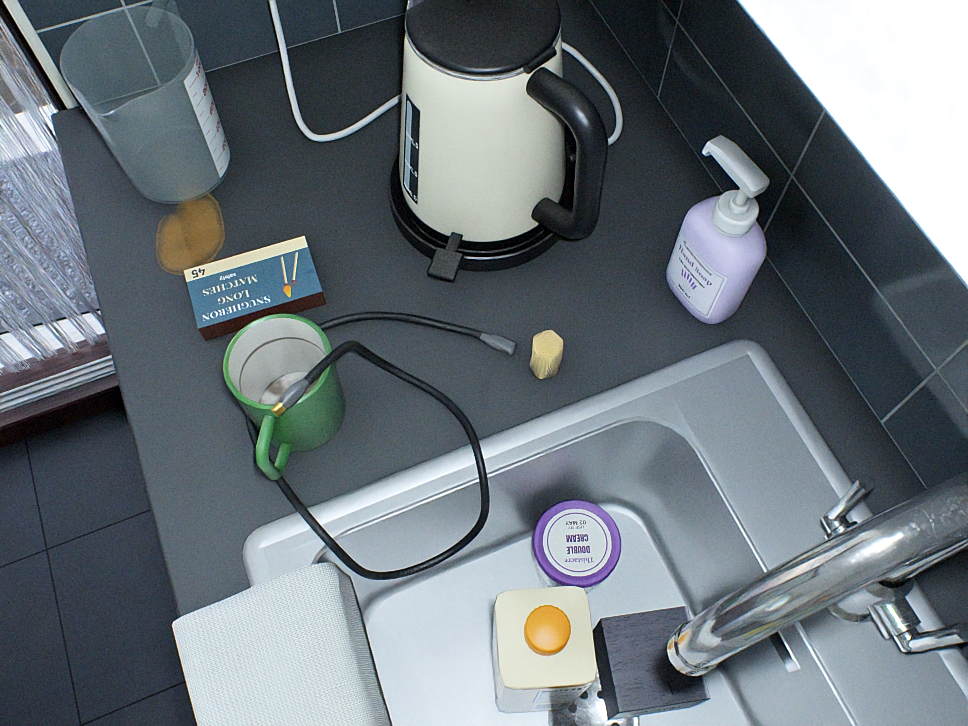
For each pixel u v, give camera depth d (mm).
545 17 667
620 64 960
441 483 733
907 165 160
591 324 807
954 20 139
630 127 918
